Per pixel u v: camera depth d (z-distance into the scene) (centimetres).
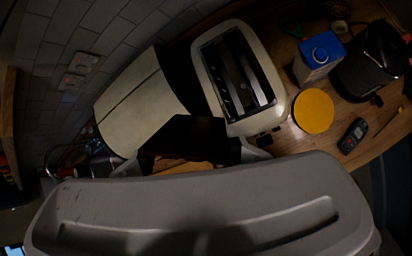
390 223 59.1
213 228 6.2
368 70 18.5
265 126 28.6
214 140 14.7
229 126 31.5
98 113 54.7
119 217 6.7
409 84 17.7
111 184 8.8
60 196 7.7
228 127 31.7
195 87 51.4
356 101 30.2
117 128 51.1
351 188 5.6
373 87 20.5
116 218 6.7
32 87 36.3
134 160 12.4
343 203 5.2
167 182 8.7
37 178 144.2
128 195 8.0
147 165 13.0
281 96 26.7
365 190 83.0
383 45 12.9
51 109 53.5
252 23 44.6
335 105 35.2
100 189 8.5
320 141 37.9
